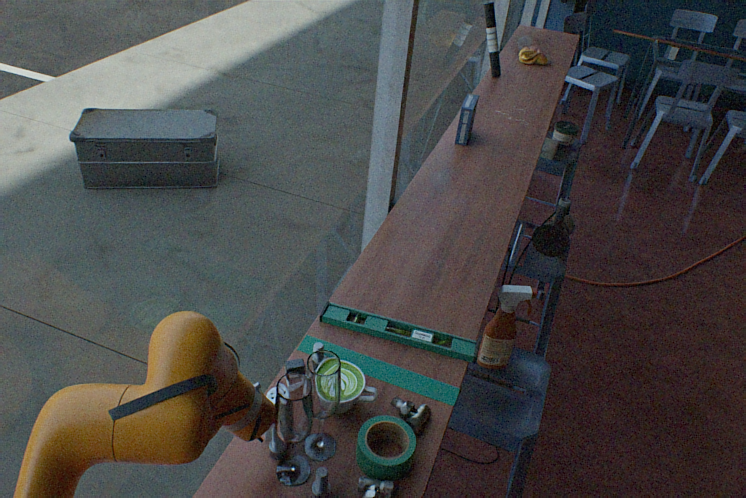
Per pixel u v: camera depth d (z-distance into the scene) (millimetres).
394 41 1453
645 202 3957
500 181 1824
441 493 2120
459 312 1319
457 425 1504
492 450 2284
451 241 1541
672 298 3143
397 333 1249
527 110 2305
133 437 575
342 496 942
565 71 2722
